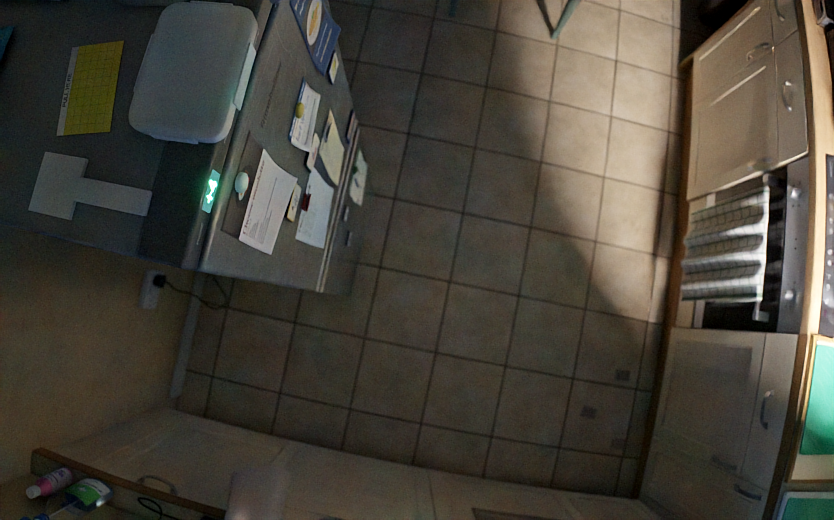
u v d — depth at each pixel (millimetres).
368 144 2089
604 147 2104
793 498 1025
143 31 472
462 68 2141
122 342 1443
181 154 455
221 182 490
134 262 1440
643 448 1920
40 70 466
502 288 2019
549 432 1945
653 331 2003
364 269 2021
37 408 1056
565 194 2074
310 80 720
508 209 2061
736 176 1581
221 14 461
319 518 1185
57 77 465
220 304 1994
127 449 1292
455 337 1991
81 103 460
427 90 2125
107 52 467
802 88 1248
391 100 2117
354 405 1950
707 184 1773
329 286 1335
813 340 1084
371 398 1955
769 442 1149
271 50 533
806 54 1227
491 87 2133
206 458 1410
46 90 463
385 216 2050
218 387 1950
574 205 2068
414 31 2162
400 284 2015
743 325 1423
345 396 1955
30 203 445
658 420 1783
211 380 1955
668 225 2064
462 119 2110
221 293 2000
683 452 1559
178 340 1864
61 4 477
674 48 2179
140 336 1554
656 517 1568
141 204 440
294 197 757
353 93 2119
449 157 2087
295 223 820
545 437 1942
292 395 1953
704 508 1352
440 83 2130
